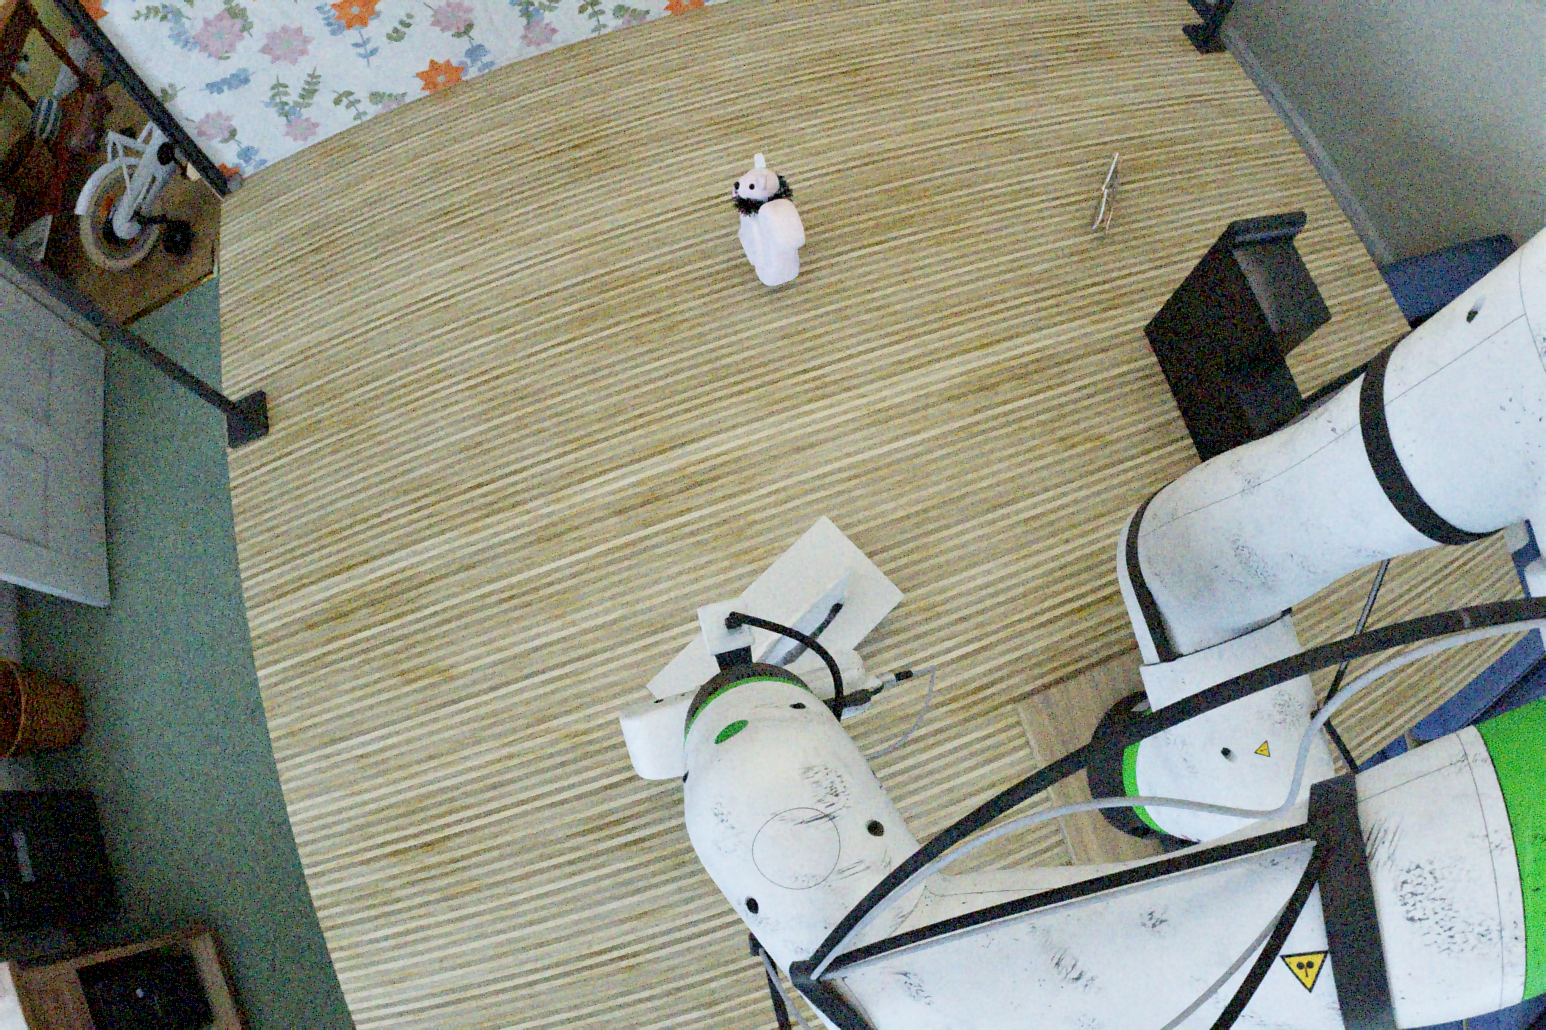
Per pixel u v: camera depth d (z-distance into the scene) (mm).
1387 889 215
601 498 816
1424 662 771
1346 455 321
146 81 696
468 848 727
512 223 902
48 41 1671
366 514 811
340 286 883
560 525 808
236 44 730
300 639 776
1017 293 879
